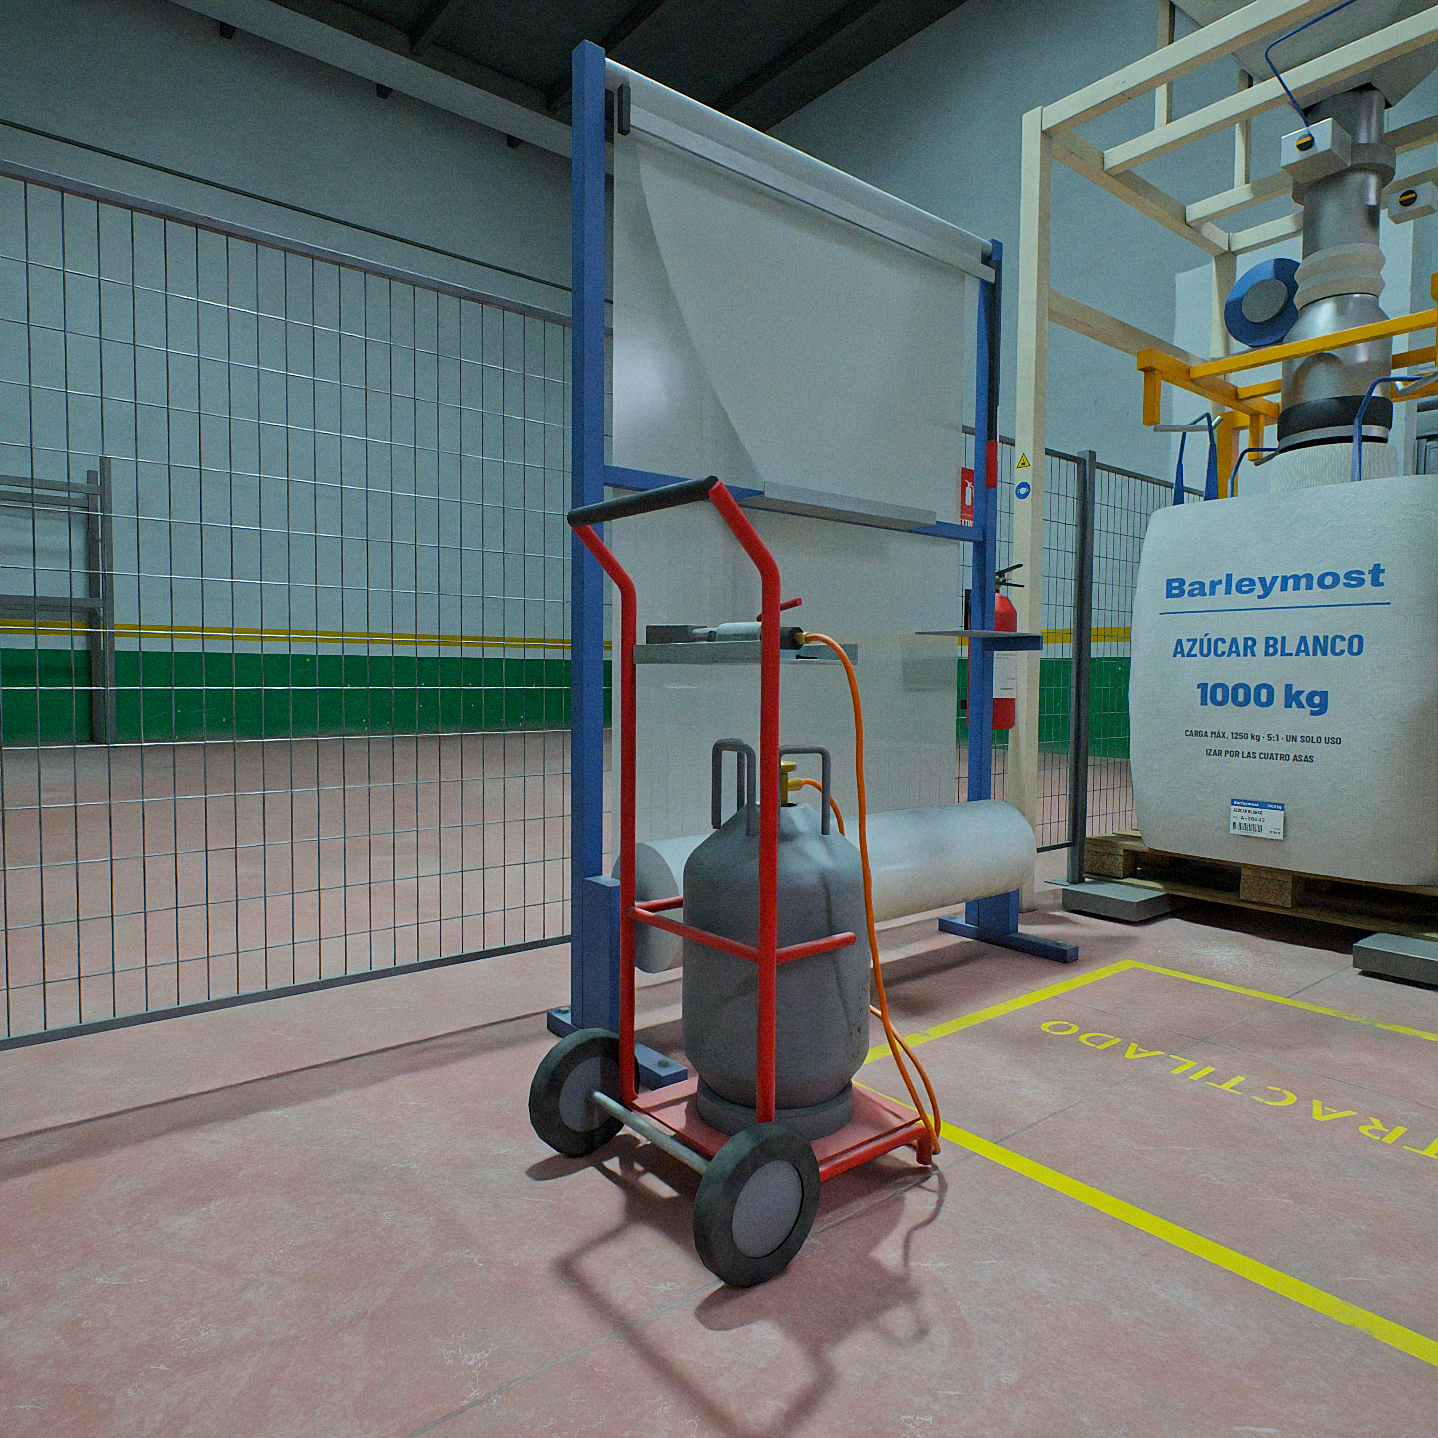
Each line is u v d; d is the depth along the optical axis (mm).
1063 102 3049
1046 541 10139
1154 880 3258
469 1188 1469
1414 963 2471
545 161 13777
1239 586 2892
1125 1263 1296
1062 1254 1315
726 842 1474
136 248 10694
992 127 10537
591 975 1989
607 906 1935
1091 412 9715
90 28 10347
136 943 2771
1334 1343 1143
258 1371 1081
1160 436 9177
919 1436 997
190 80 10955
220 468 11311
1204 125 3090
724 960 1425
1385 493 2627
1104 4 9514
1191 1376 1087
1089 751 9814
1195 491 4145
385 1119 1694
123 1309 1184
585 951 2005
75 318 10369
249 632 11581
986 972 2570
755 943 1403
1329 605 2702
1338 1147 1623
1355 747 2662
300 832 4712
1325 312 3015
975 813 2601
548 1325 1162
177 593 11084
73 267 10339
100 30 10404
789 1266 1282
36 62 10067
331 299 12016
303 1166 1530
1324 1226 1388
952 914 3197
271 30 10719
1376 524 2629
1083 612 3610
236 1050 1996
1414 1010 2303
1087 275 9716
